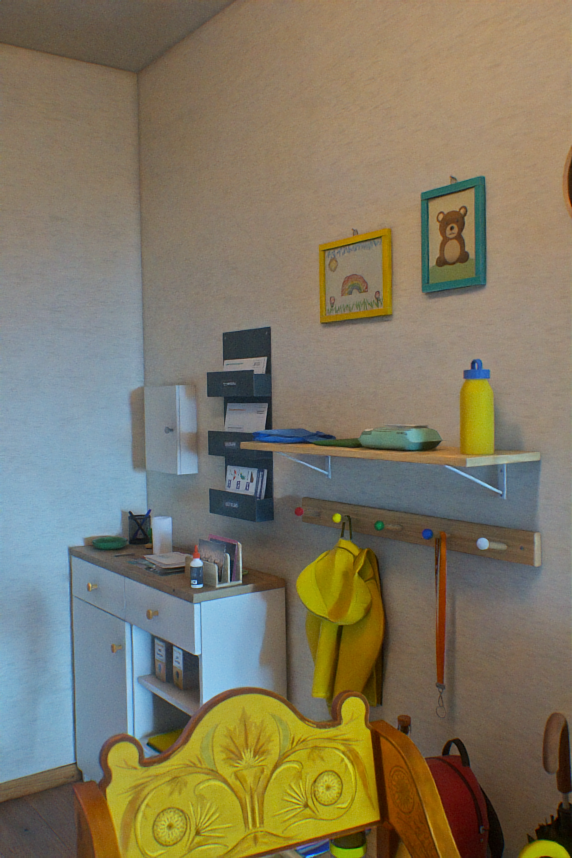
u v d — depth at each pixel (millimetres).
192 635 2305
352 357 2203
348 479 2234
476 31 1826
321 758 1366
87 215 3064
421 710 2039
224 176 2685
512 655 1806
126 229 3153
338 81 2210
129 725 2678
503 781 1839
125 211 3149
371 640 2092
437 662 1914
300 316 2381
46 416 2992
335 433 2272
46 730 3016
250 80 2545
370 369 2147
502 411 1805
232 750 1307
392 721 2126
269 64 2461
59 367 3016
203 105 2775
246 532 2652
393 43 2037
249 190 2571
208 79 2744
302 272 2367
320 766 1363
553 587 1714
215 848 1271
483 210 1817
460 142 1875
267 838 1307
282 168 2427
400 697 2098
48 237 2983
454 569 1935
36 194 2955
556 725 1341
